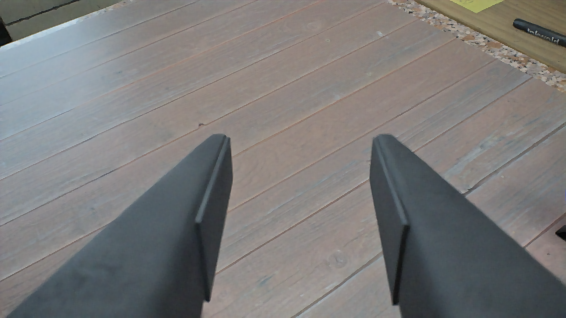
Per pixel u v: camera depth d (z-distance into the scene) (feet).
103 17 3.031
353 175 1.940
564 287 0.236
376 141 0.412
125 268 0.255
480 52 2.433
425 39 2.555
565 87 2.209
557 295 0.229
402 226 0.297
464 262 0.254
